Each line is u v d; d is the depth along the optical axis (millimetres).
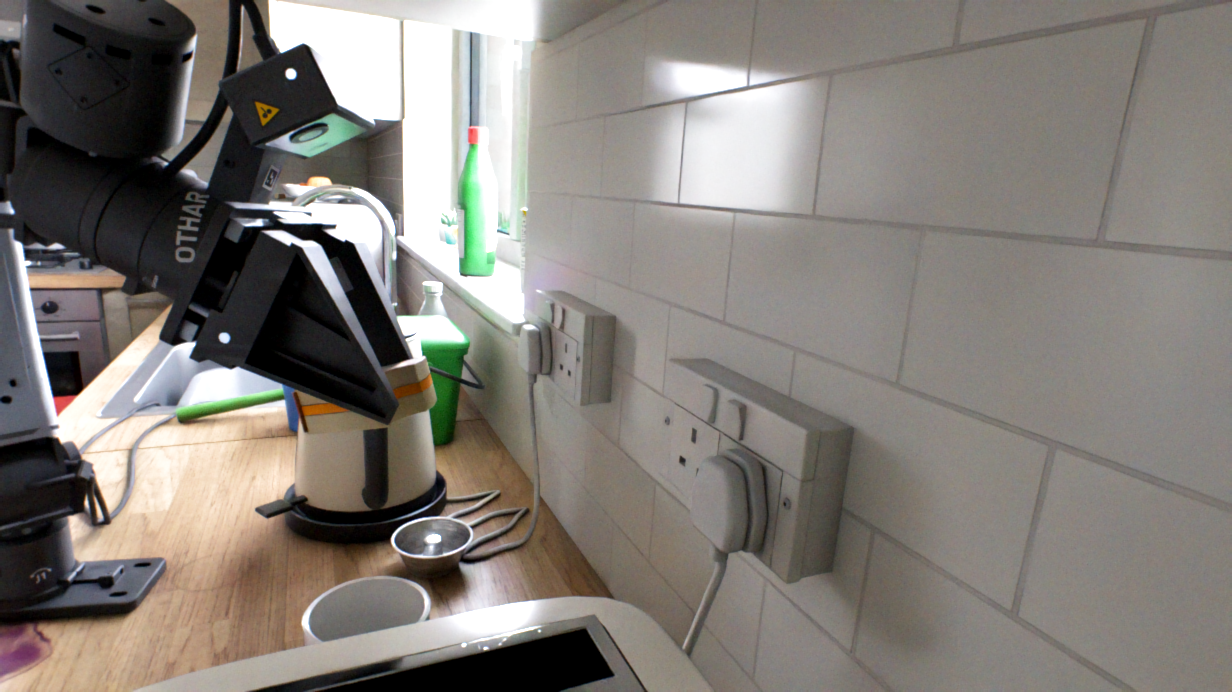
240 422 1024
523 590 645
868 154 328
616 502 626
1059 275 246
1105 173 231
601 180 626
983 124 271
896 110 311
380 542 713
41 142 314
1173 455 216
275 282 306
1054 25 244
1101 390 235
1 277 527
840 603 359
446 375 928
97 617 570
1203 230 206
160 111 306
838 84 344
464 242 1208
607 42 601
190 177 340
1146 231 220
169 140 321
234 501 781
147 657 527
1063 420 247
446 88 1888
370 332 391
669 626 539
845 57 339
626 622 305
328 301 315
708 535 371
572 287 708
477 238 1206
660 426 539
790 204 382
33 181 309
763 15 397
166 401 1282
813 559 354
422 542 698
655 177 529
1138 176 222
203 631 561
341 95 327
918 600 311
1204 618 210
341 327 334
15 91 314
